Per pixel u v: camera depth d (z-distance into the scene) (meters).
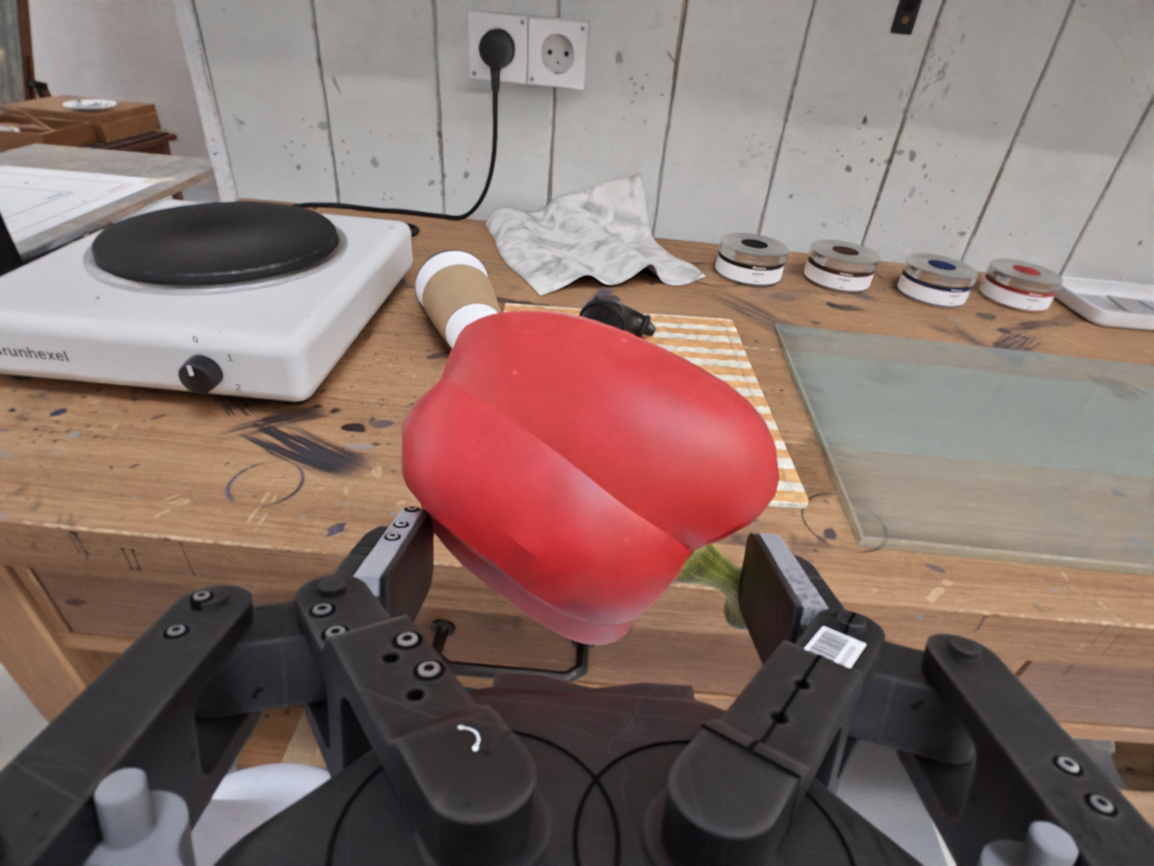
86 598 0.442
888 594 0.350
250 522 0.353
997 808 0.087
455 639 0.449
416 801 0.066
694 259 0.772
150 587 0.431
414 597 0.142
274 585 0.358
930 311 0.701
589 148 0.789
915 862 0.070
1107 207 0.800
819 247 0.732
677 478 0.127
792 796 0.069
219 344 0.400
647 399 0.129
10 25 2.220
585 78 0.726
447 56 0.736
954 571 0.370
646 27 0.710
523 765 0.068
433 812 0.063
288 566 0.348
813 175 0.795
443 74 0.747
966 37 0.700
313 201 0.842
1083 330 0.697
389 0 0.705
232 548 0.342
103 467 0.379
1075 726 0.480
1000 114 0.744
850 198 0.809
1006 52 0.706
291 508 0.365
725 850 0.062
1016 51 0.705
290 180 0.827
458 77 0.748
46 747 0.074
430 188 0.826
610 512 0.128
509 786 0.065
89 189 0.919
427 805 0.063
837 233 0.837
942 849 0.832
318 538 0.348
